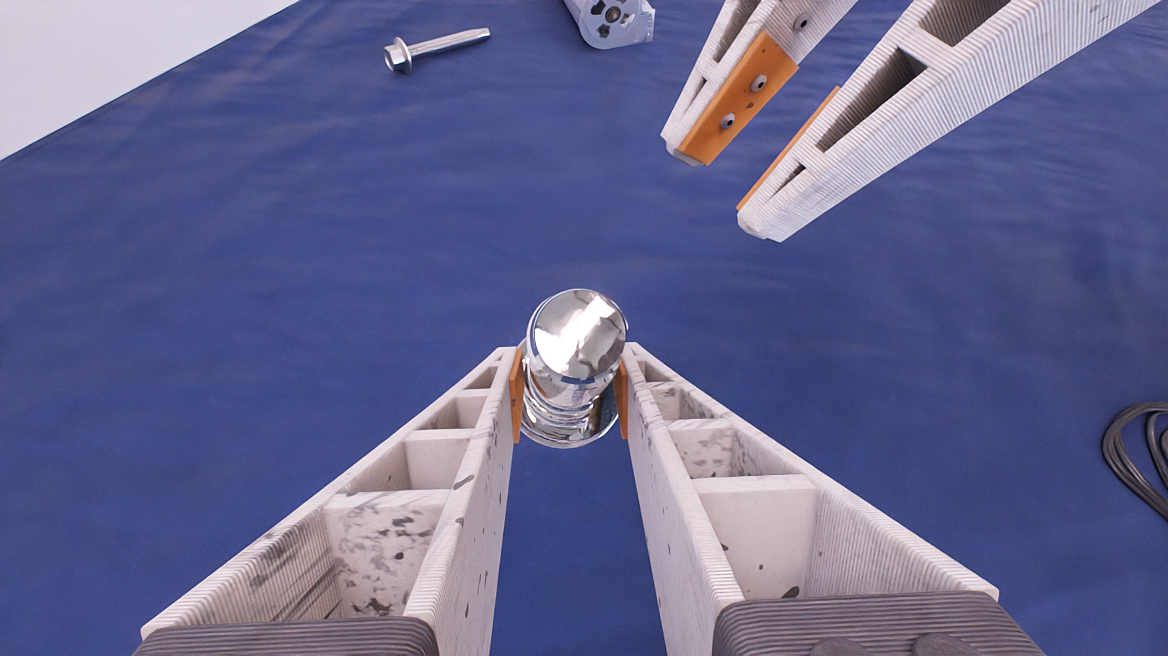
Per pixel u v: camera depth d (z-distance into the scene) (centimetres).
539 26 50.8
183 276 36.0
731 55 7.8
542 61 48.4
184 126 42.6
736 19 7.9
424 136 43.2
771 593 6.0
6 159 40.2
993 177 43.8
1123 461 32.4
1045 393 34.6
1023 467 32.2
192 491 29.5
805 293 37.5
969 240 40.5
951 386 34.6
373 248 37.8
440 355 34.0
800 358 35.1
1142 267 40.0
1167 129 47.6
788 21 7.7
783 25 7.7
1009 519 30.7
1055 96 49.2
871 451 32.3
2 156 40.0
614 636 27.0
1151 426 33.5
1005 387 34.7
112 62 42.2
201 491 29.5
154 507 29.0
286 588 5.0
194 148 41.5
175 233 37.6
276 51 47.4
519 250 38.2
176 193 39.4
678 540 5.3
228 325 34.4
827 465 31.7
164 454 30.4
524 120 44.6
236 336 34.1
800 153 7.1
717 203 41.2
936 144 45.4
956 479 31.7
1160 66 52.1
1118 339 36.8
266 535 5.0
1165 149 46.3
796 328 36.1
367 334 34.5
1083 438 33.2
